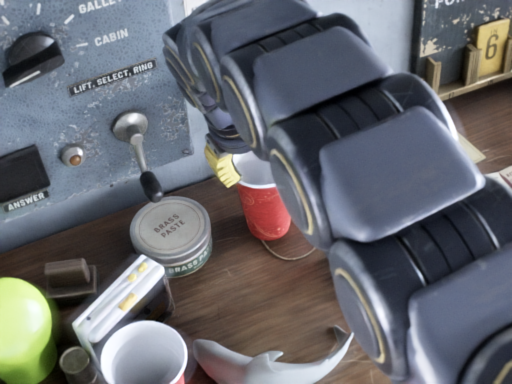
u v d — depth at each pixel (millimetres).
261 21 332
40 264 878
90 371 719
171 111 710
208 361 739
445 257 233
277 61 295
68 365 711
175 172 935
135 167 739
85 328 714
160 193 686
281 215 845
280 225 859
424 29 921
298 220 277
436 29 929
